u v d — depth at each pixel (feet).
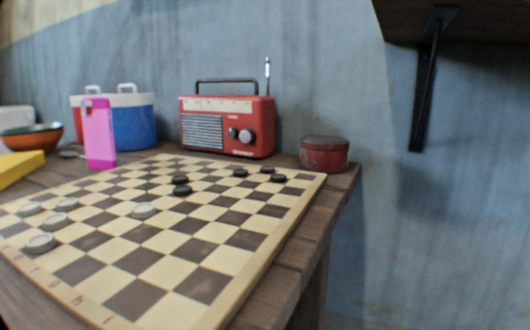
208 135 2.142
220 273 0.723
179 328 0.540
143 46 2.678
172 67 2.580
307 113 2.118
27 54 3.817
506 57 1.484
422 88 1.726
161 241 0.870
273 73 2.159
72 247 0.808
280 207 1.131
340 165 1.702
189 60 2.476
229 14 2.197
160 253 0.805
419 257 2.007
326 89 2.012
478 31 1.227
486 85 1.573
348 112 1.984
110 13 2.780
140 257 0.781
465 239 1.833
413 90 1.768
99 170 1.755
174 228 0.955
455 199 1.808
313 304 2.052
